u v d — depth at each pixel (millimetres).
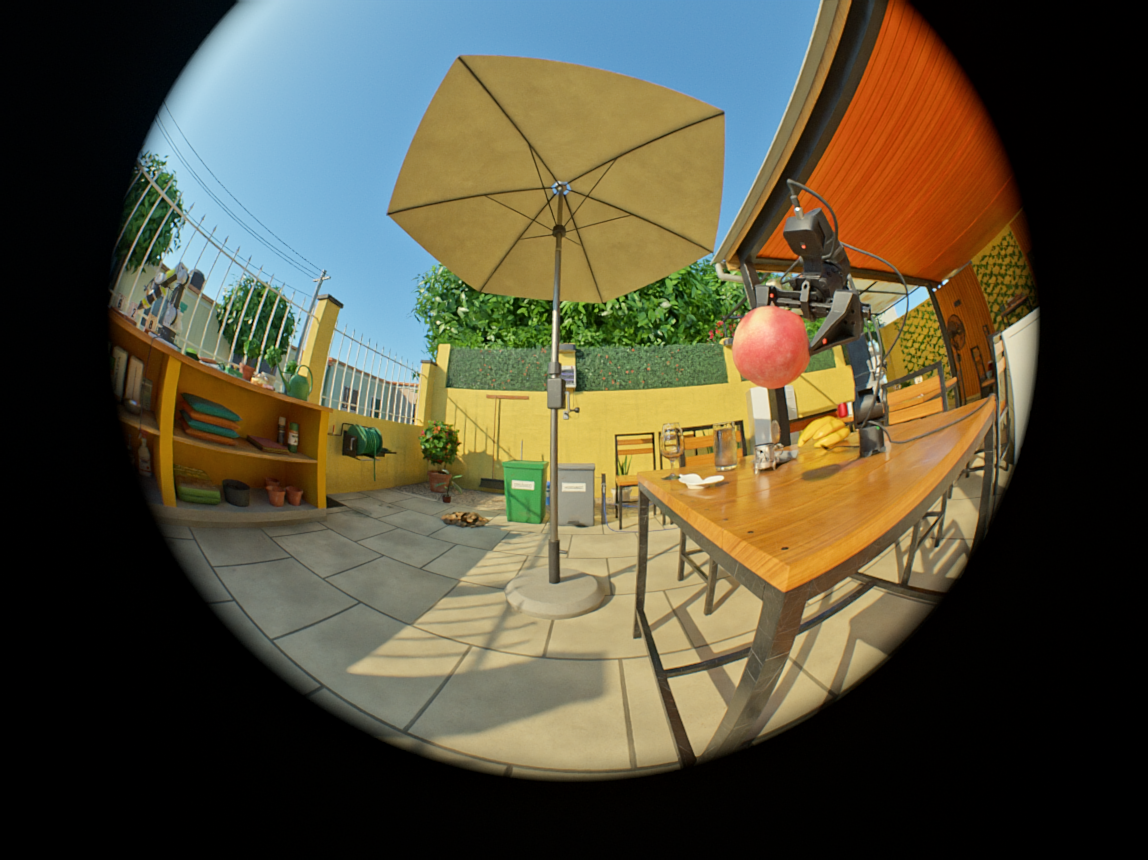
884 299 3249
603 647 490
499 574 1057
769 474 449
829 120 818
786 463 510
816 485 273
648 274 2309
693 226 1786
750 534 195
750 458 746
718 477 484
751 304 2088
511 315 5955
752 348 220
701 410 3532
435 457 2871
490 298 6257
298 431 1247
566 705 209
